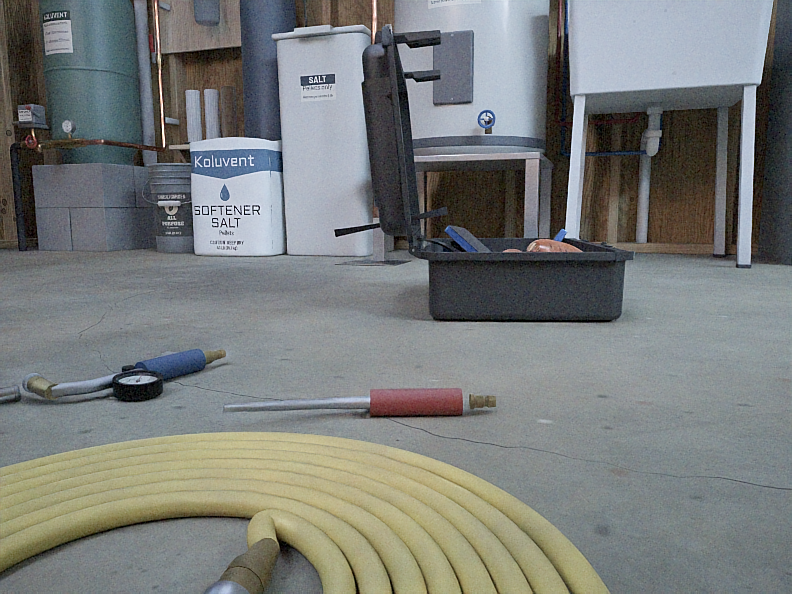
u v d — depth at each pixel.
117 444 0.444
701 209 2.420
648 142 2.062
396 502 0.359
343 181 2.298
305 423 0.528
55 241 2.787
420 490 0.370
